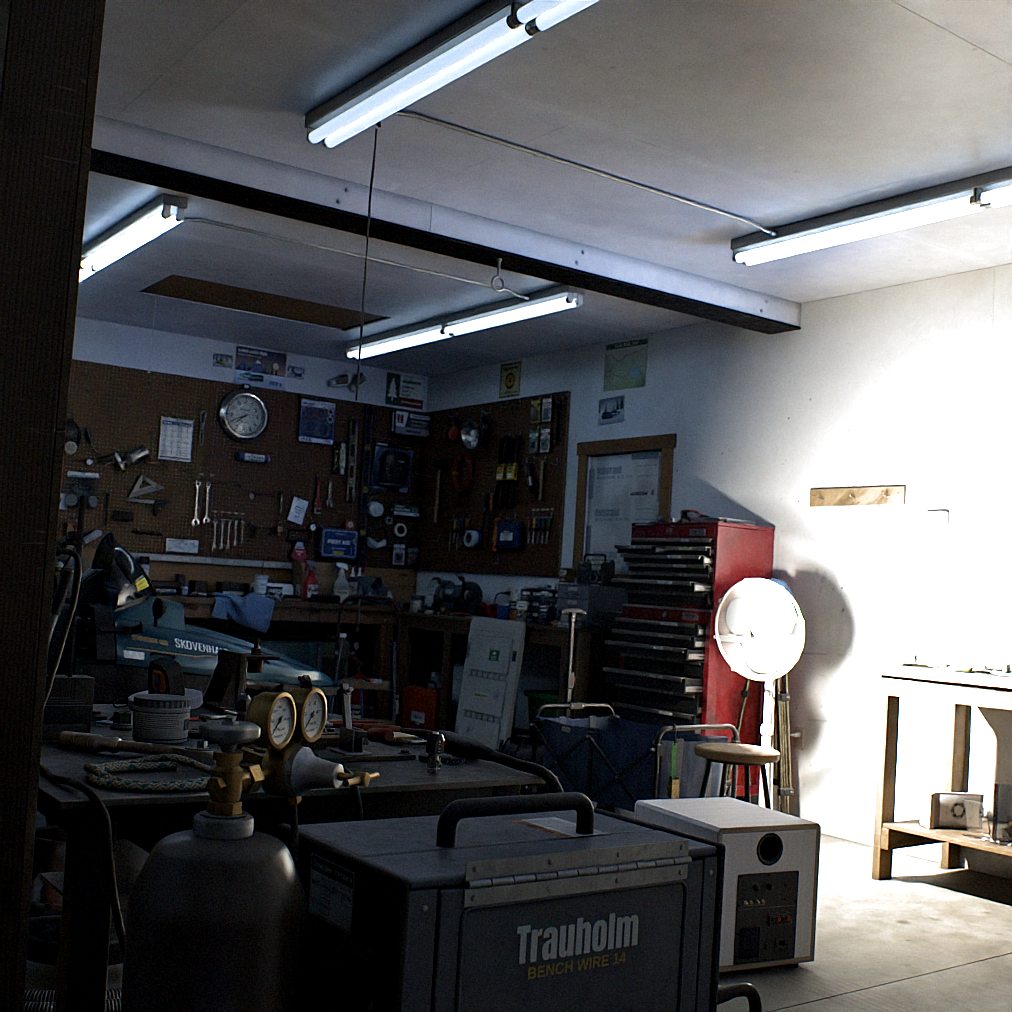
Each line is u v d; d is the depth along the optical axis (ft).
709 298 19.811
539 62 12.004
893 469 19.255
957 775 17.638
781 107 12.733
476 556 28.475
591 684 22.787
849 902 15.234
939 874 17.112
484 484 28.459
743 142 13.795
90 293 23.592
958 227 16.338
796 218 16.428
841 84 12.059
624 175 15.156
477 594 26.685
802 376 20.958
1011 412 17.636
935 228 16.451
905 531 18.971
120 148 14.213
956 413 18.395
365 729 7.262
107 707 7.921
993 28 10.648
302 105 13.468
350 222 16.295
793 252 16.899
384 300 22.812
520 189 15.939
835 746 19.710
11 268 4.519
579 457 25.693
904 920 14.474
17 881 4.491
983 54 11.170
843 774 19.530
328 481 29.278
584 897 4.318
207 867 3.794
